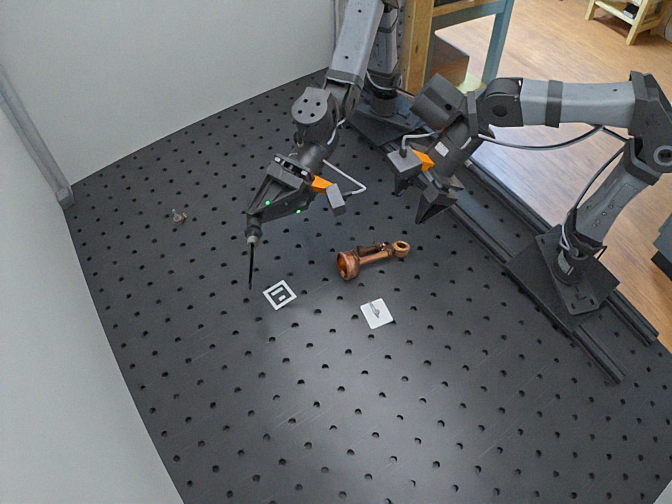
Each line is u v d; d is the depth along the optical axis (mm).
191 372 800
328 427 742
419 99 664
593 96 537
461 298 874
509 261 876
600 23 3098
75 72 883
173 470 699
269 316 862
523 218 967
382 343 826
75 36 823
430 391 772
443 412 749
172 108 1121
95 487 398
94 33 846
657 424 703
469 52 2700
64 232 935
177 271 925
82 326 706
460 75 2109
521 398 755
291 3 1092
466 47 2737
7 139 743
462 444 716
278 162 746
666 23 2973
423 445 719
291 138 1144
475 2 1599
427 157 720
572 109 554
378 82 1016
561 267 817
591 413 729
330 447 722
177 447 722
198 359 815
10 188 641
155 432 736
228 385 786
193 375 797
